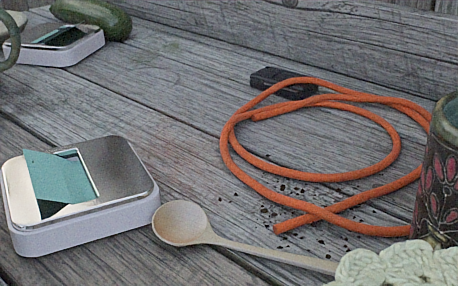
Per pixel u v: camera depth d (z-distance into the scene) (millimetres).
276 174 437
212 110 548
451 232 277
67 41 678
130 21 753
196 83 614
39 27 738
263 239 364
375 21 566
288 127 511
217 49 717
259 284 326
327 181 420
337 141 484
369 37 579
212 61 676
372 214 386
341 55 614
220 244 352
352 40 596
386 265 253
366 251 257
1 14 563
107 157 414
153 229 350
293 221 367
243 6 692
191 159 461
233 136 479
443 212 278
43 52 663
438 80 541
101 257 351
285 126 513
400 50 559
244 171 442
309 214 374
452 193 269
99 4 760
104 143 434
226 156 447
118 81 625
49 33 715
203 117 534
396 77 574
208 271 337
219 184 425
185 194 414
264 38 688
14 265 346
